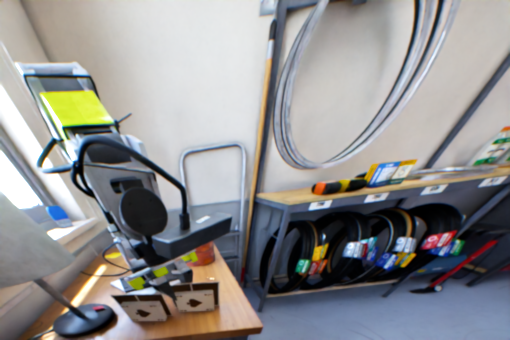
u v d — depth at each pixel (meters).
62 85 0.217
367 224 1.075
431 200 1.396
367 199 0.901
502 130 1.010
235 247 1.563
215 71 0.825
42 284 0.322
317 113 0.961
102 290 0.555
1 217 0.215
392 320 1.404
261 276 1.772
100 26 0.716
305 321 1.505
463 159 1.187
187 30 0.737
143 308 0.366
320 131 1.021
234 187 1.219
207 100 0.894
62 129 0.200
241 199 1.248
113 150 0.201
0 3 0.563
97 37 0.734
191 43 0.762
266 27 0.745
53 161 0.669
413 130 1.048
